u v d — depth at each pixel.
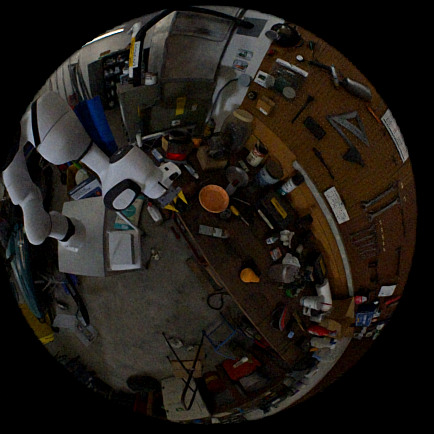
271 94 0.501
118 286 1.147
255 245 0.667
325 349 0.348
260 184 0.802
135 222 1.398
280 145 0.687
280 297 0.590
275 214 0.662
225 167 0.803
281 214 0.673
